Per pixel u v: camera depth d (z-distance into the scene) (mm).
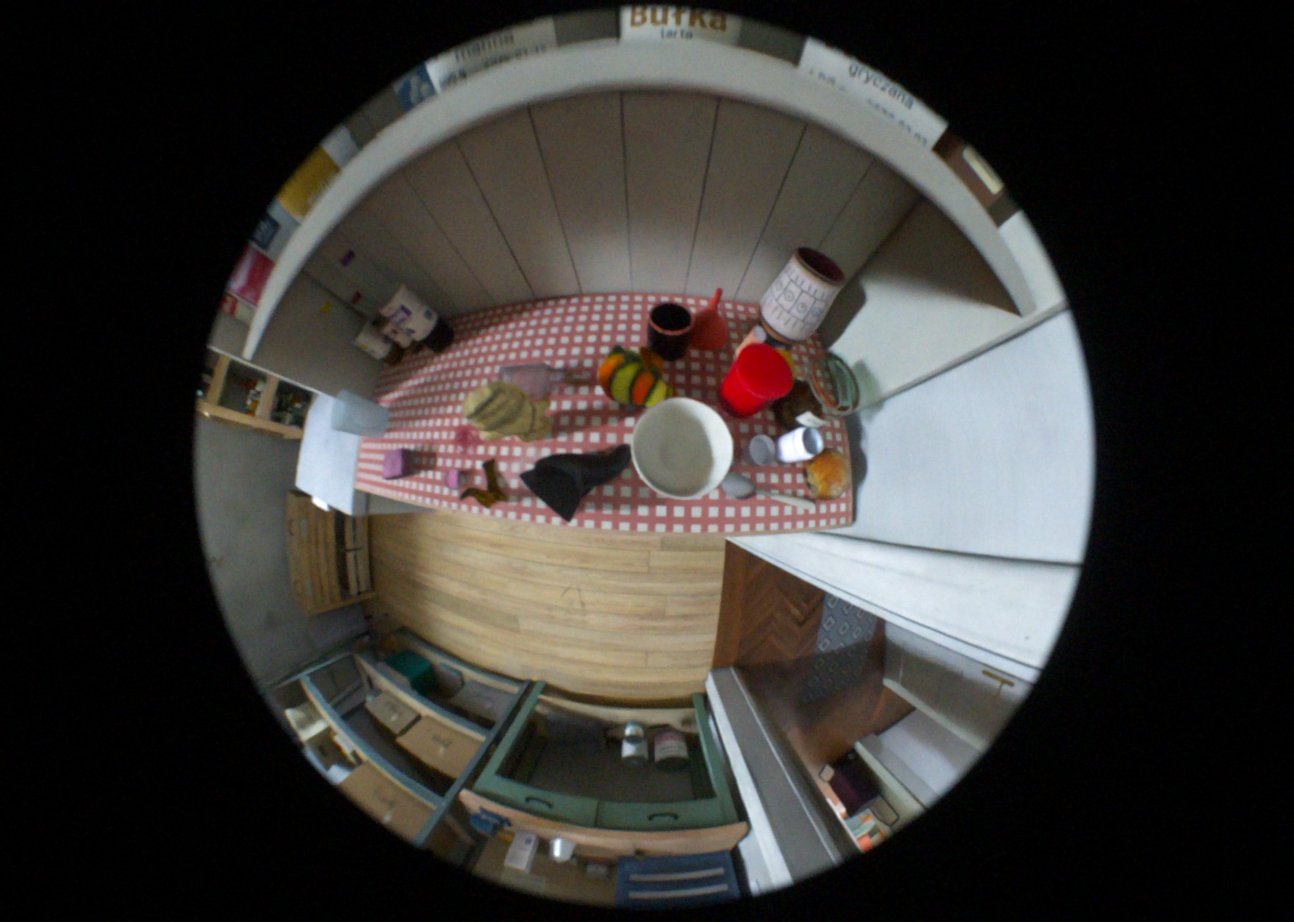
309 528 566
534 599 1104
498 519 350
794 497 343
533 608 1093
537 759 602
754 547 792
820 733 826
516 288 384
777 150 111
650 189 202
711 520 350
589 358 397
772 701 949
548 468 313
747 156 132
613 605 1105
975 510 116
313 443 391
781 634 1051
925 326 157
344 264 113
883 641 972
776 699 951
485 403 223
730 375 298
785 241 251
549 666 1024
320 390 226
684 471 354
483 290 369
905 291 171
